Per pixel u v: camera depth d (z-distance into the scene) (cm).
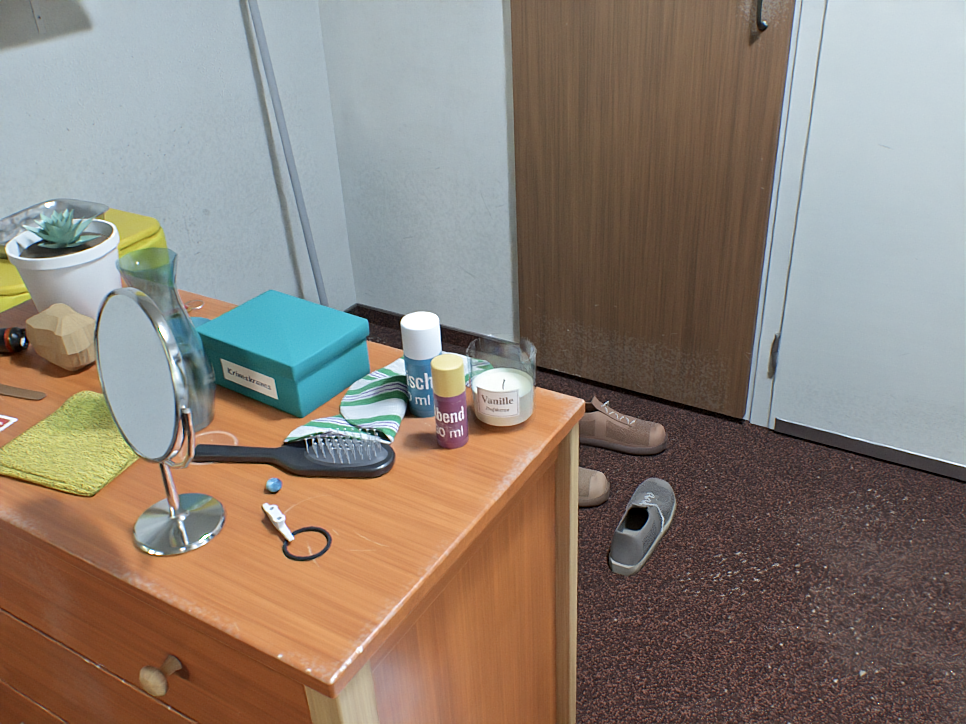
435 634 91.7
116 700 101.7
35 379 114.4
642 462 224.9
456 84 237.7
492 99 234.1
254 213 246.6
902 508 205.7
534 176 233.4
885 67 181.0
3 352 119.8
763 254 211.9
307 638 75.6
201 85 221.4
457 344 279.2
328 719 76.6
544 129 225.7
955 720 157.8
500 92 231.9
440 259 268.0
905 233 193.5
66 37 188.7
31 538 89.6
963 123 178.4
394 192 265.4
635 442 225.7
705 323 227.1
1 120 180.9
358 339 107.9
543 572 113.8
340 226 279.2
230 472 95.8
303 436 96.4
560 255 240.4
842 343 212.1
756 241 210.3
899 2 174.6
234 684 83.7
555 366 258.6
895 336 204.8
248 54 231.9
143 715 99.4
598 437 229.5
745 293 217.7
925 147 183.9
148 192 215.2
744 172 204.3
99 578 85.4
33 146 187.9
